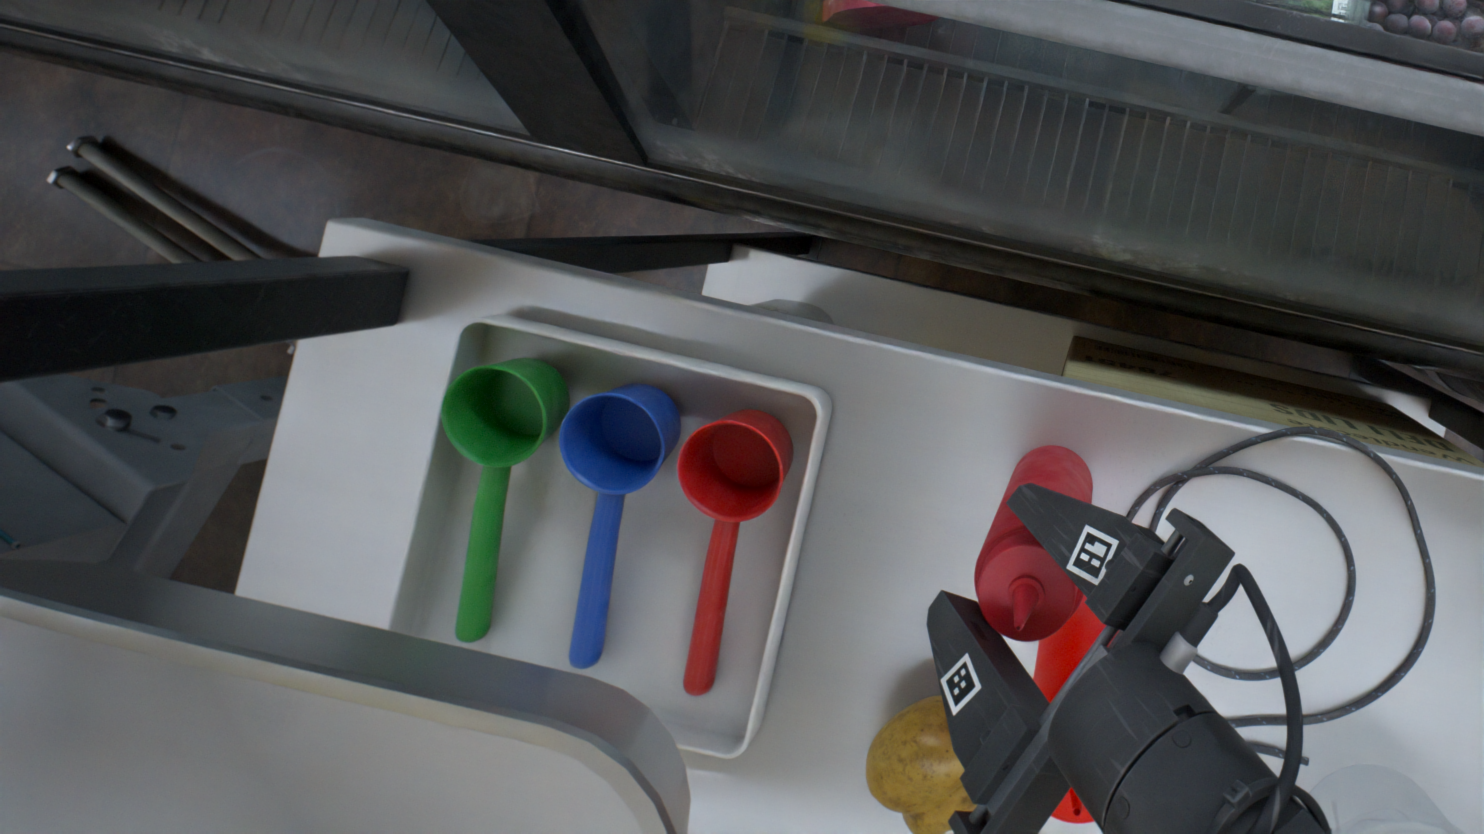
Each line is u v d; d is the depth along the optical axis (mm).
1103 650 350
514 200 1467
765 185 851
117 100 1474
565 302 583
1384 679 574
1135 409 580
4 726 350
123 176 1433
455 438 541
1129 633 346
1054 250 848
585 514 575
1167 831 285
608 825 348
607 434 571
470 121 854
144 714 350
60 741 350
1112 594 352
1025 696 367
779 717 574
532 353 579
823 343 582
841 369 581
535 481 576
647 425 570
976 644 383
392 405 581
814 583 576
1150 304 908
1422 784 571
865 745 573
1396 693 573
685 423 577
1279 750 569
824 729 573
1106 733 314
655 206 1466
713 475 563
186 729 350
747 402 578
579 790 349
